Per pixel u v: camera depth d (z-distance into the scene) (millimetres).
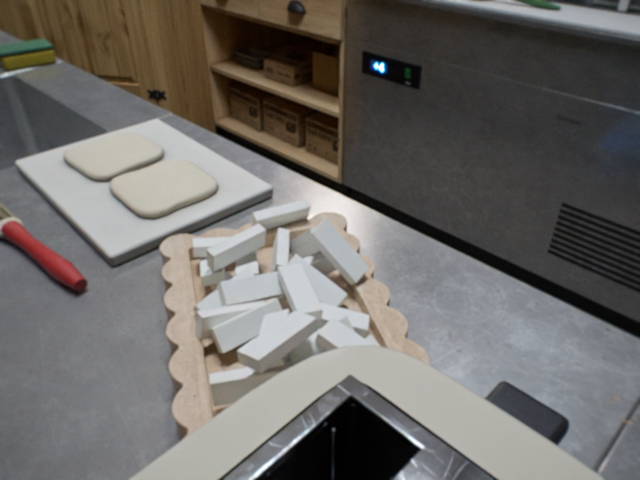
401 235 630
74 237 631
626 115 1434
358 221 655
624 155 1479
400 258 594
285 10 2147
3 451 405
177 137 814
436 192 2000
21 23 1995
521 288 552
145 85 2022
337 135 2395
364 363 222
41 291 553
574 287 1757
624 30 1345
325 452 212
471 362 473
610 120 1467
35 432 418
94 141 779
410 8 1758
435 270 577
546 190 1685
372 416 204
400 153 2045
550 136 1604
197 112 2275
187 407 400
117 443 410
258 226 536
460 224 1983
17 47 1124
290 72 2437
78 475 389
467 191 1899
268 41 2926
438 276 569
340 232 583
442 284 558
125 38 1940
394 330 463
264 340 391
